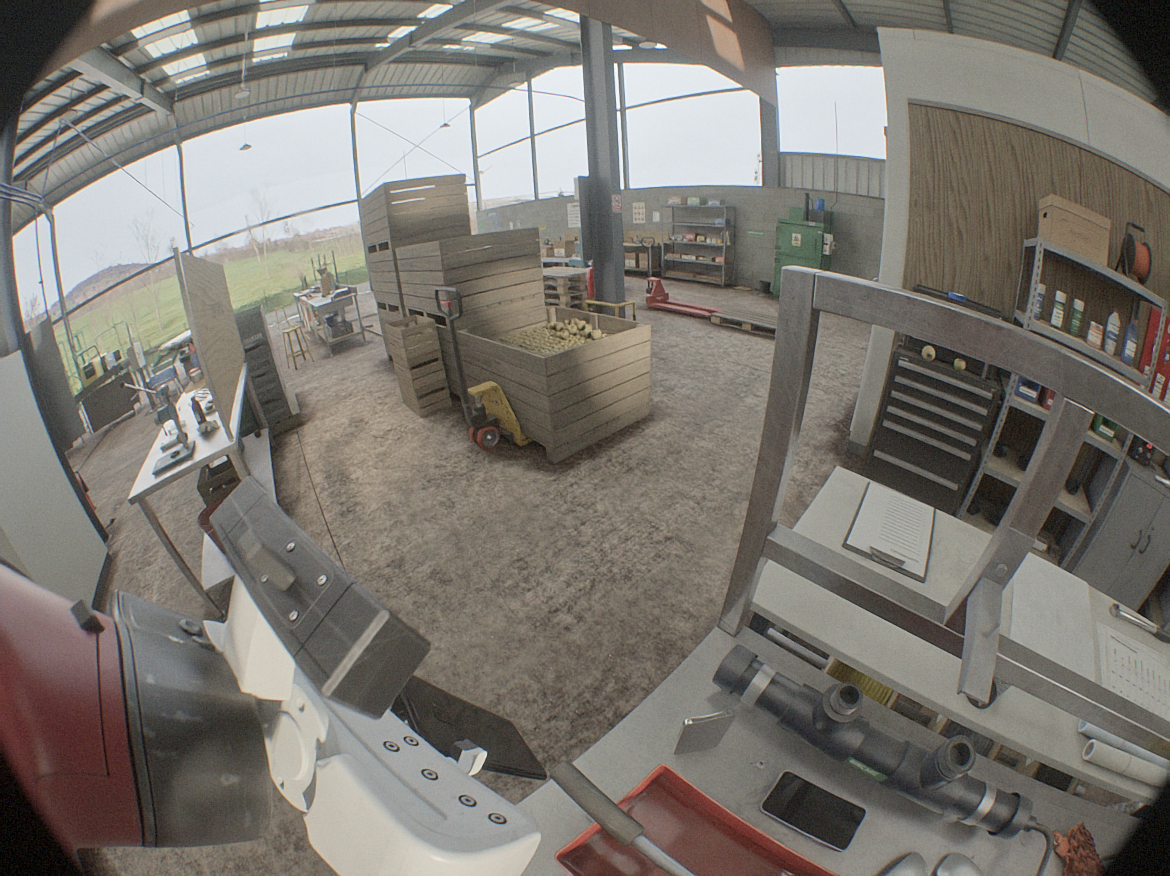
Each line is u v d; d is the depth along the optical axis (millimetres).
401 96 11055
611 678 1461
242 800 60
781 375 441
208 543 1763
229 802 55
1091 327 908
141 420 4676
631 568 1973
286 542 109
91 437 4434
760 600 720
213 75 4369
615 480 2615
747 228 8122
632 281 9510
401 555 2085
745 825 312
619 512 2346
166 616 96
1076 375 179
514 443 3004
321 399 4228
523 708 1353
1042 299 1134
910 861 233
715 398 3588
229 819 52
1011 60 635
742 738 507
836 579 474
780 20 4829
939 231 1623
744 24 4632
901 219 1790
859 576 458
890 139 1575
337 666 77
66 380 1368
